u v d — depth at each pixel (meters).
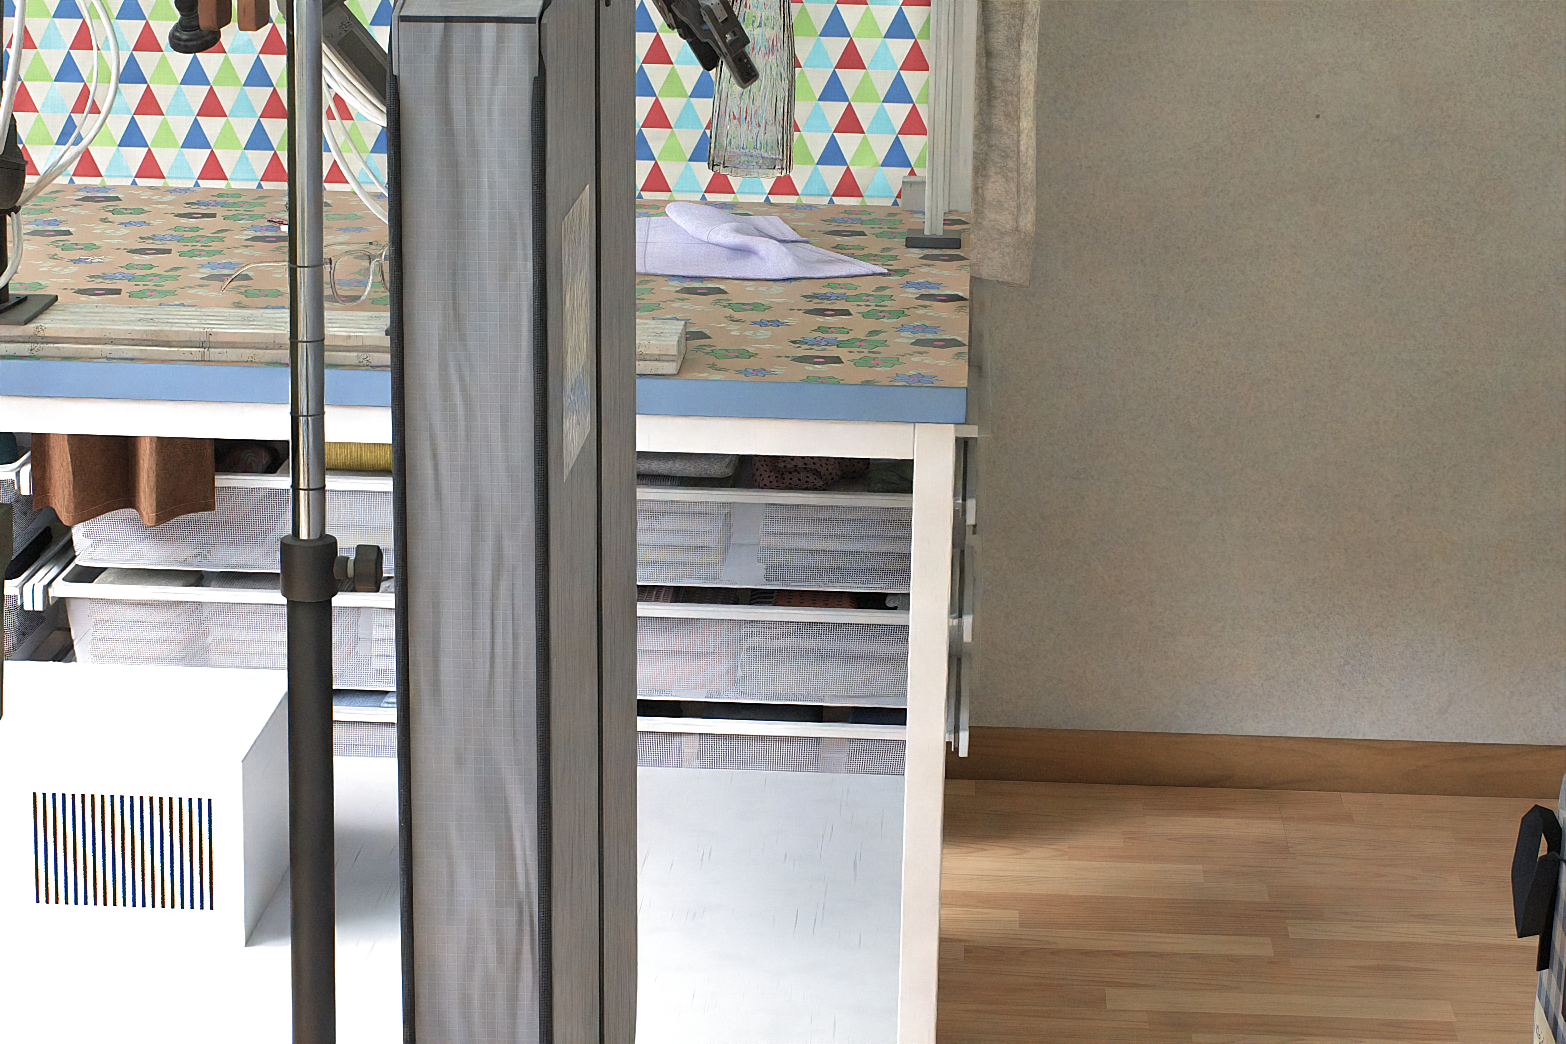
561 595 2.321
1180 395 5.144
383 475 4.854
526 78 2.189
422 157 2.203
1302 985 4.509
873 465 5.074
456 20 2.184
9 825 3.882
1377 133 5.048
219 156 4.433
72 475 4.720
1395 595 5.193
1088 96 5.057
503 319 2.223
